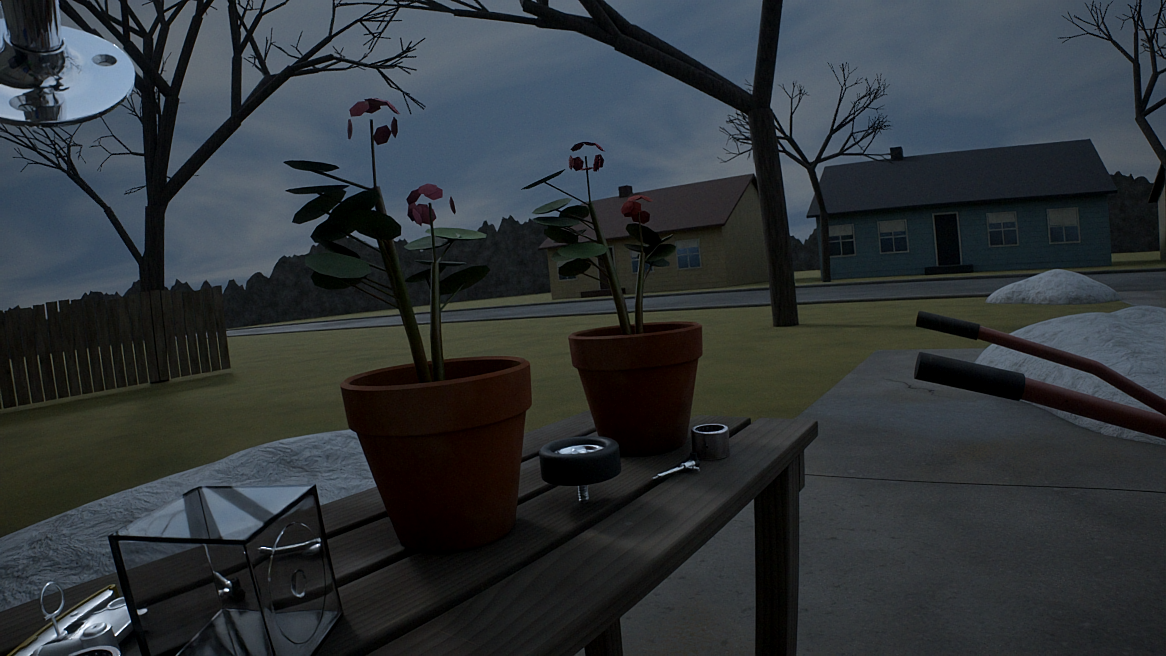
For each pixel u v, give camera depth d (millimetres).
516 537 401
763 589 600
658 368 542
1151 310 2610
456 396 354
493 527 390
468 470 369
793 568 594
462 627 287
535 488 501
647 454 565
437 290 431
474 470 371
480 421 362
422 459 360
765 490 588
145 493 1306
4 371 5559
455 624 290
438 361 419
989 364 2927
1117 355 2114
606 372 550
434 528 374
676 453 563
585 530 422
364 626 289
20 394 5689
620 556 358
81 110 173
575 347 570
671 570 363
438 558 374
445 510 371
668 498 448
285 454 1750
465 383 355
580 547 376
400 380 456
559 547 379
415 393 348
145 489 1332
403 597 322
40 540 1033
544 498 475
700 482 476
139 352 6955
